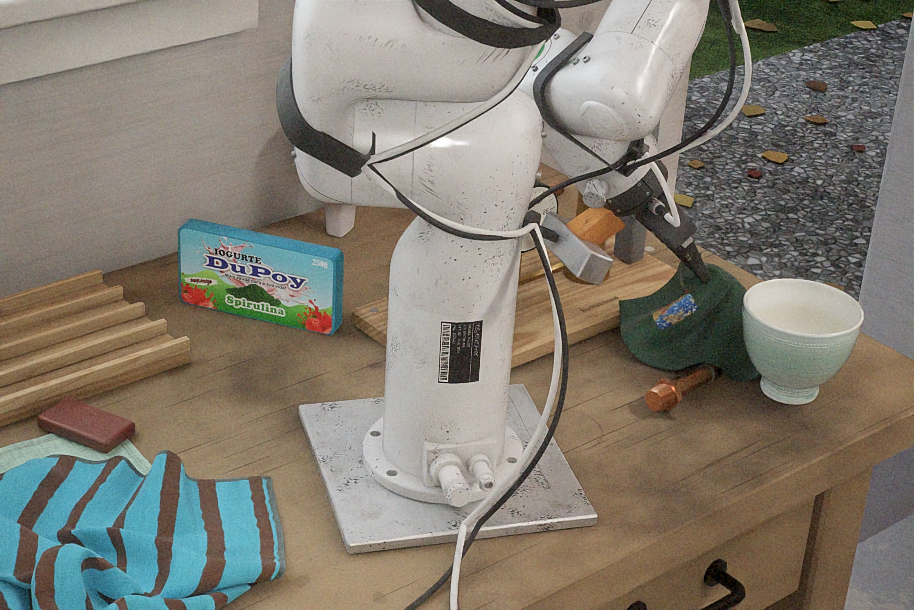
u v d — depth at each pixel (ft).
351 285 5.475
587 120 4.487
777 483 4.705
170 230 5.600
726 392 5.060
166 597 4.062
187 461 4.613
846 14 16.504
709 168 13.364
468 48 3.770
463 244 4.159
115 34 5.118
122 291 5.229
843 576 5.451
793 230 12.541
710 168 13.365
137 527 4.324
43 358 4.858
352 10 3.766
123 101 5.286
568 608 4.311
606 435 4.832
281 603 4.140
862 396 5.083
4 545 4.123
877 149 13.850
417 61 3.794
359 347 5.158
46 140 5.170
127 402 4.838
